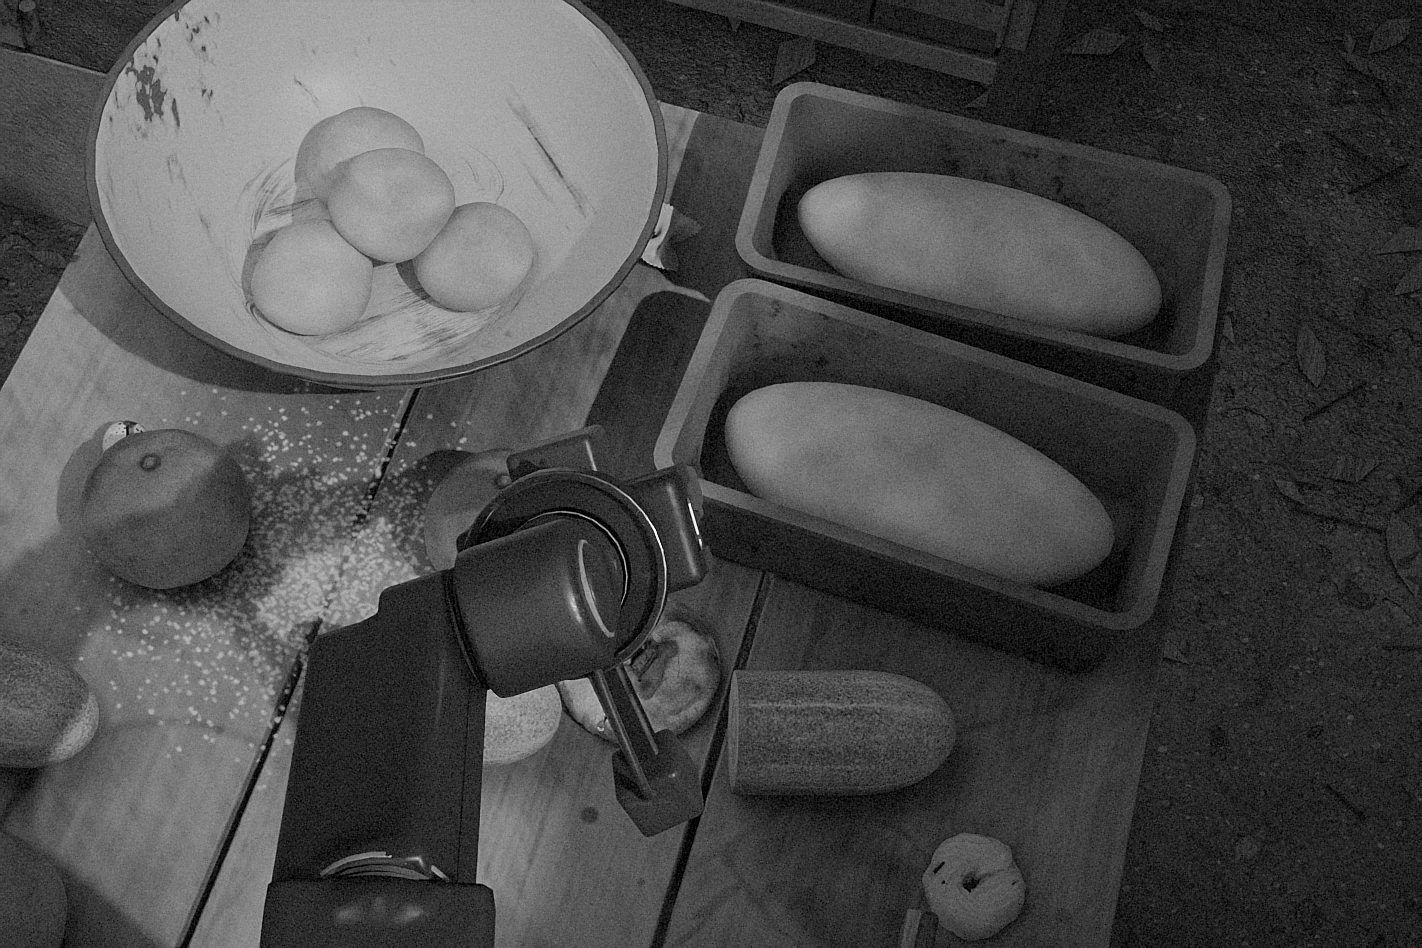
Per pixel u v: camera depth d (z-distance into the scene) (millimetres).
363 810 661
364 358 1260
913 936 1092
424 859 637
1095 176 1310
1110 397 1214
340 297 1242
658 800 826
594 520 809
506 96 1329
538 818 1138
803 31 2399
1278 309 2440
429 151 1339
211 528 1153
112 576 1192
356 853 639
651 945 1109
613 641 755
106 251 1303
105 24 2122
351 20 1324
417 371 1241
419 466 1243
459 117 1336
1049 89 2583
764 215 1281
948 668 1202
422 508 1229
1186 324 1275
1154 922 2054
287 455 1239
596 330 1301
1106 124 2562
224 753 1144
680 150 1377
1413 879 2097
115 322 1277
